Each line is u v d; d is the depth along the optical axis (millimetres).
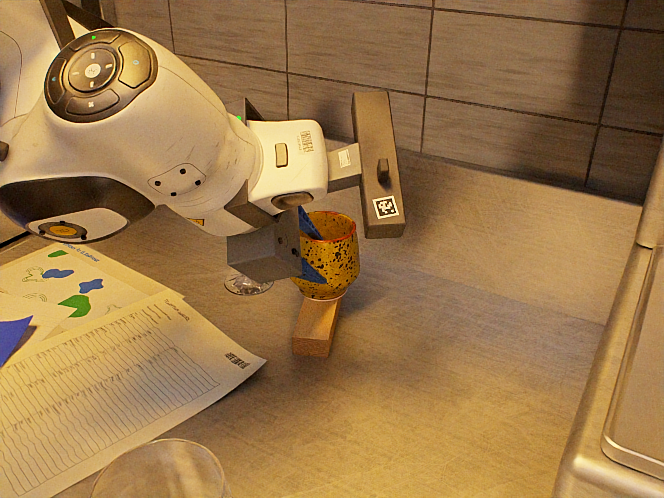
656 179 477
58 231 453
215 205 468
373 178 494
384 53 762
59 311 756
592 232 705
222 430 598
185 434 593
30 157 411
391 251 857
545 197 714
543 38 664
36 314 750
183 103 396
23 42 452
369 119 514
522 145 726
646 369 374
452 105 747
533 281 768
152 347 700
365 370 674
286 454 574
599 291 731
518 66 690
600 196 684
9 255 871
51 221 435
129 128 377
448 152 776
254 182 480
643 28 614
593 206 691
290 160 487
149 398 632
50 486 539
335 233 766
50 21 435
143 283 812
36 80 444
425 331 733
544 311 770
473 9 687
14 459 564
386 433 597
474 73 717
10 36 447
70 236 463
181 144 404
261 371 670
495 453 577
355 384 655
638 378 367
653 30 611
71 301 775
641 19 612
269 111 888
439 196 783
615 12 620
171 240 913
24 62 452
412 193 801
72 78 379
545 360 691
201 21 880
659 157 471
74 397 630
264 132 498
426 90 756
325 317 713
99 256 871
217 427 601
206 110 416
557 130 698
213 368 672
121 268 844
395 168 498
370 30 759
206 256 875
